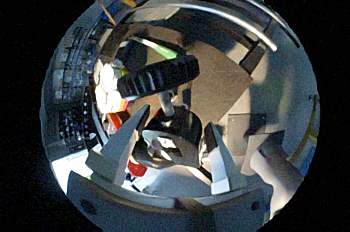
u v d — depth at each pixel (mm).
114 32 321
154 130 64
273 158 217
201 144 82
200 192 984
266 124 624
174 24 812
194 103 302
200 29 722
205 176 472
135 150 103
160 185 1243
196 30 741
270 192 476
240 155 748
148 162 97
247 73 221
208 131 84
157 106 355
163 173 1155
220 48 701
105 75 223
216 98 274
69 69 1396
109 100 232
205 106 290
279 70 453
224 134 808
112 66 208
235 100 252
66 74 1509
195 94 297
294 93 373
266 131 627
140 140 106
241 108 722
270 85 556
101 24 1491
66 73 1485
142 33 344
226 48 677
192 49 275
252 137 379
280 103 520
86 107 890
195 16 346
